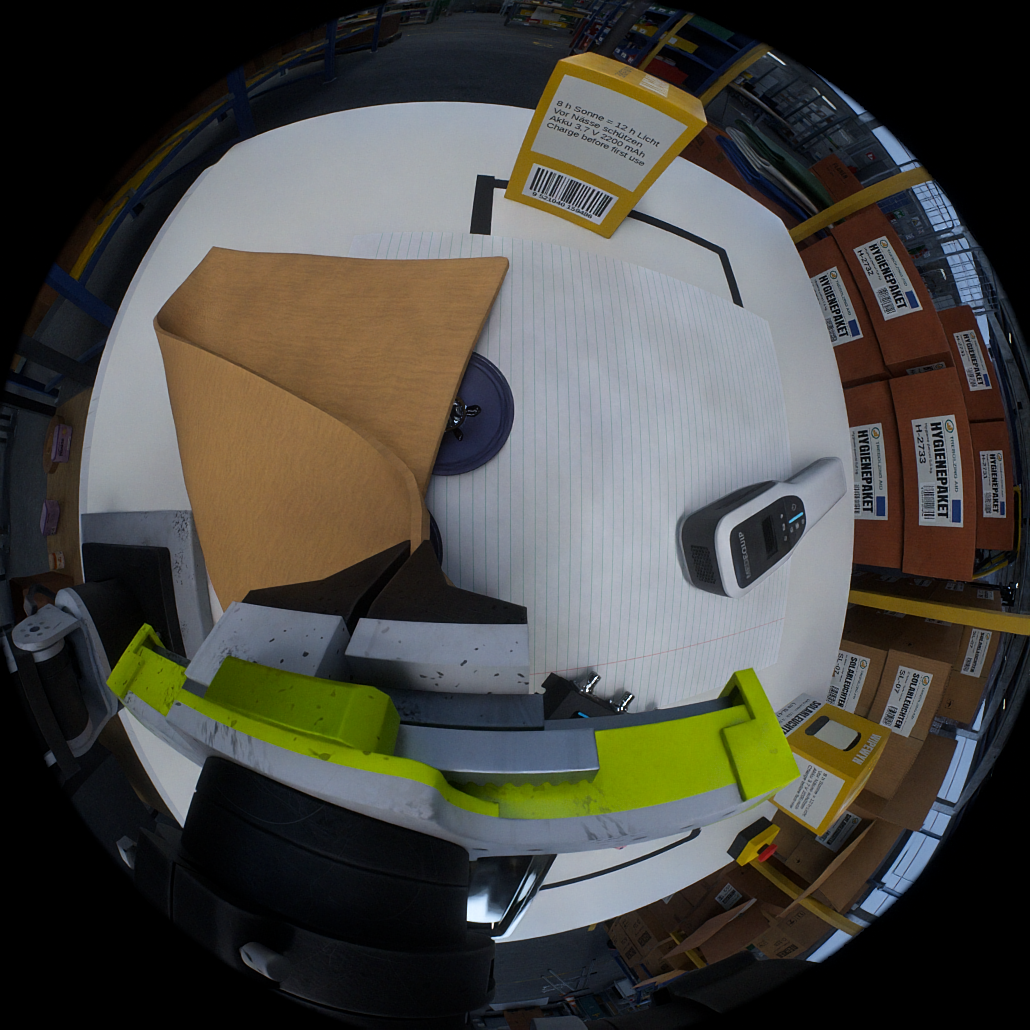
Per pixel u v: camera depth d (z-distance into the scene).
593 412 0.248
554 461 0.242
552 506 0.242
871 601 0.476
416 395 0.175
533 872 0.239
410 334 0.184
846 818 0.312
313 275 0.191
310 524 0.150
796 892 0.288
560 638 0.246
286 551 0.150
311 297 0.192
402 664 0.063
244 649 0.059
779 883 0.375
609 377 0.251
